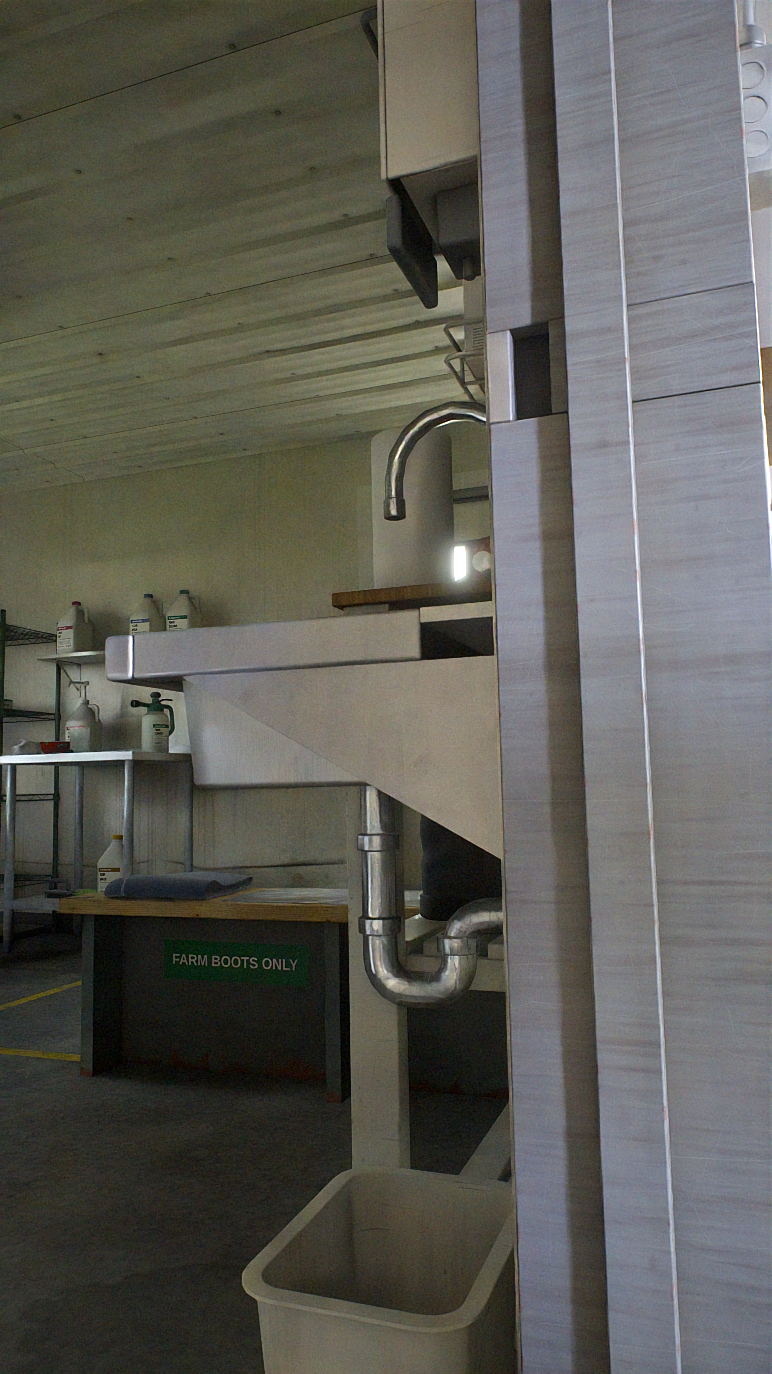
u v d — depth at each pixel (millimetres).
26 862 4958
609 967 519
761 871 509
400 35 773
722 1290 496
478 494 4321
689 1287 502
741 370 537
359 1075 1146
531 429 577
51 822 4927
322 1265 957
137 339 3522
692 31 566
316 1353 797
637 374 558
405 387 3955
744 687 521
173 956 2475
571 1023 536
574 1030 535
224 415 4241
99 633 4935
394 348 3641
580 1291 520
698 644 531
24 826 4985
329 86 2270
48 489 5144
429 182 775
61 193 2627
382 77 776
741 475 532
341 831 4353
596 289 558
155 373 3816
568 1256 524
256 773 799
